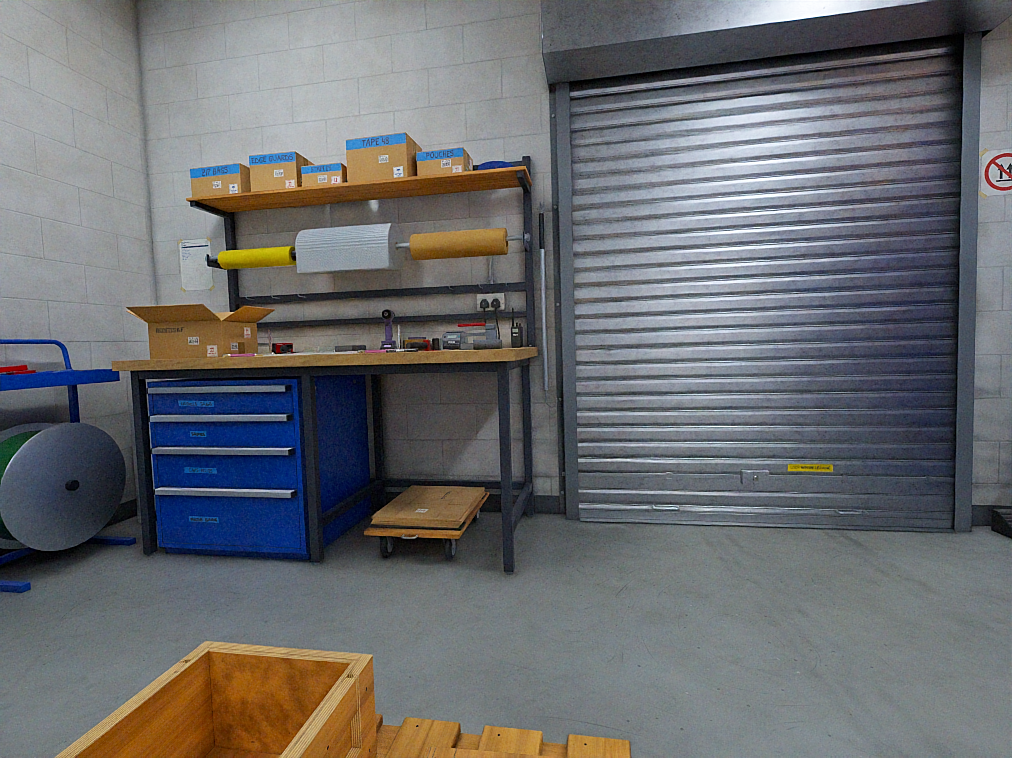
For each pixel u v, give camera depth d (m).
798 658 1.463
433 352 1.999
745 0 2.116
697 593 1.854
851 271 2.404
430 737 1.020
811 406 2.452
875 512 2.425
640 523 2.581
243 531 2.273
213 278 3.048
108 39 2.849
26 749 1.212
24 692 1.420
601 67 2.408
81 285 2.671
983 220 2.331
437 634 1.642
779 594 1.828
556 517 2.708
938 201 2.328
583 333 2.633
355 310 2.900
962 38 2.287
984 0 2.006
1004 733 1.168
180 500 2.322
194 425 2.285
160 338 2.299
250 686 0.881
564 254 2.587
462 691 1.368
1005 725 1.192
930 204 2.334
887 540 2.274
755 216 2.467
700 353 2.534
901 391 2.383
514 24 2.647
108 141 2.837
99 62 2.794
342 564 2.200
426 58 2.740
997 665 1.405
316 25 2.838
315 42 2.845
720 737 1.183
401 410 2.888
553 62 2.352
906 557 2.096
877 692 1.314
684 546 2.277
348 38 2.810
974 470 2.399
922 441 2.379
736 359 2.509
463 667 1.470
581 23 2.237
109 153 2.841
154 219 3.095
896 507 2.405
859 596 1.797
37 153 2.472
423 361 2.008
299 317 2.964
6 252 2.332
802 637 1.564
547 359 2.723
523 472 2.784
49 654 1.599
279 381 2.197
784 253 2.454
